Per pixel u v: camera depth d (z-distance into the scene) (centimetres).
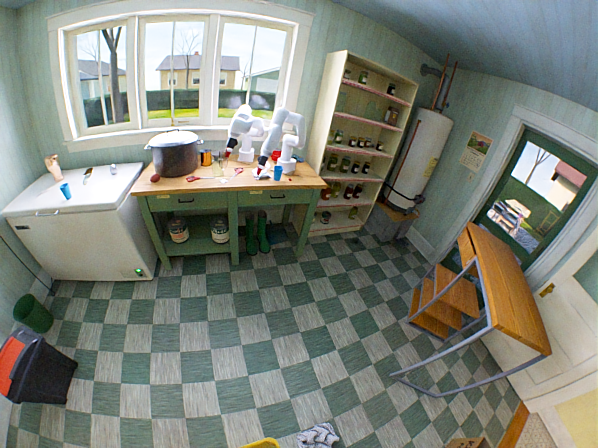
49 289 85.2
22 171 68.3
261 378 98.1
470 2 44.1
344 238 231.1
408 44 139.2
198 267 162.2
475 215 164.6
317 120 161.6
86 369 62.3
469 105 144.1
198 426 63.8
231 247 158.0
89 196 84.6
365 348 123.0
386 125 158.5
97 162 121.7
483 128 135.3
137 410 58.5
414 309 148.8
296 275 176.1
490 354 105.0
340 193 222.6
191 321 120.6
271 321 135.0
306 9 105.3
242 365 103.2
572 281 49.8
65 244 84.8
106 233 95.1
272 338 123.6
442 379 95.5
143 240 126.1
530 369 61.5
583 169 51.0
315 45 127.1
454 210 182.1
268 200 140.5
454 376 95.5
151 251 140.2
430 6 66.8
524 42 42.2
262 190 133.7
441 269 141.2
